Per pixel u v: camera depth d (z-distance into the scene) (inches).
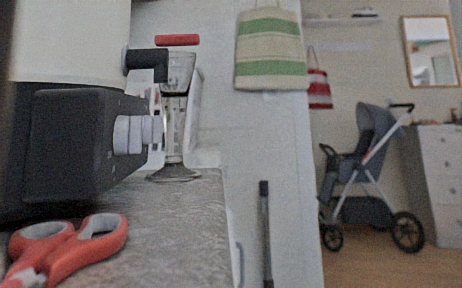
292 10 75.47
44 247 9.08
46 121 12.38
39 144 12.21
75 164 12.06
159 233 11.36
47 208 12.83
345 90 154.77
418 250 120.21
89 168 12.03
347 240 131.70
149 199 16.03
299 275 64.70
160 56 16.97
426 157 133.70
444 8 163.08
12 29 3.11
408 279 104.06
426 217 133.43
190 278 8.21
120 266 9.00
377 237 135.04
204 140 69.84
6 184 11.77
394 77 156.03
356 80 155.74
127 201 15.80
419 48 158.43
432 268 112.09
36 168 12.04
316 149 149.31
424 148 134.40
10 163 11.91
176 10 75.87
